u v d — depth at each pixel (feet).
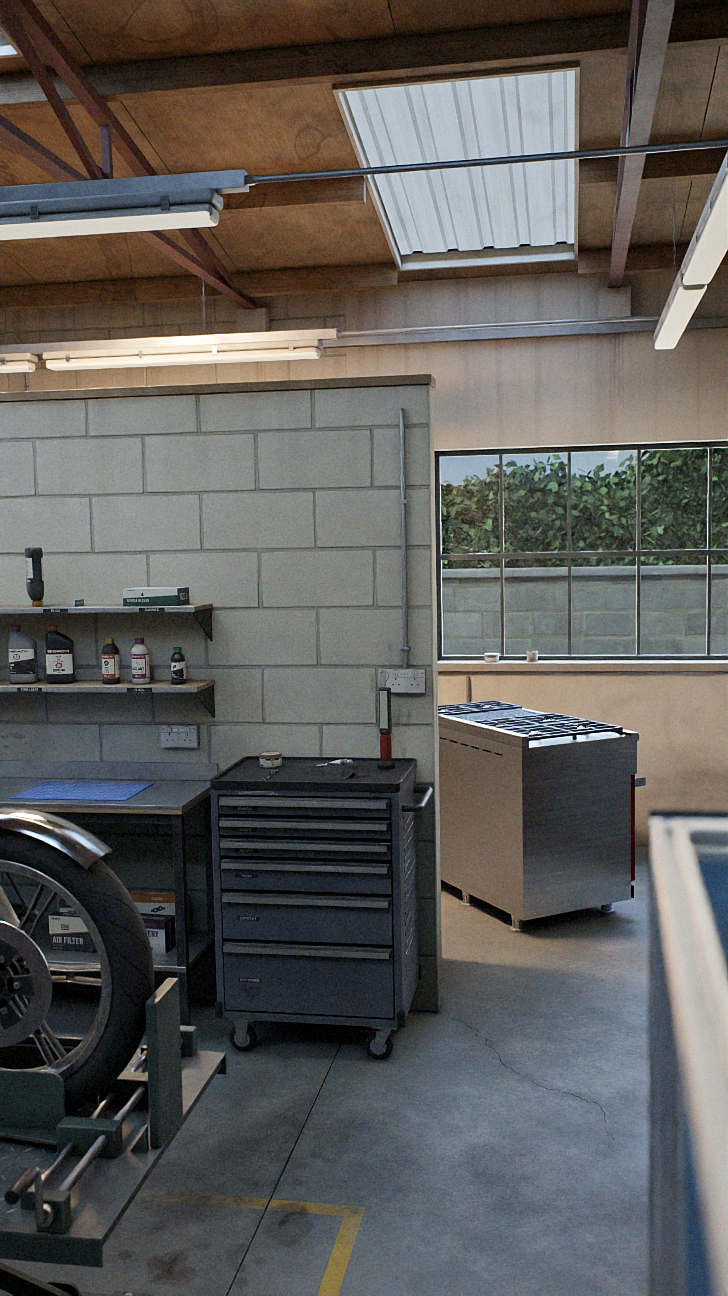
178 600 14.330
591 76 15.552
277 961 13.491
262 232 20.304
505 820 17.747
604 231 20.117
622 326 21.582
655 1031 2.278
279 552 14.652
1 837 7.847
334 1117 12.243
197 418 14.680
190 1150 11.650
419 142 17.754
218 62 15.133
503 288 22.048
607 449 22.378
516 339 22.096
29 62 13.553
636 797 22.525
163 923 14.329
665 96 16.008
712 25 14.043
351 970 13.344
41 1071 7.834
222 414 14.608
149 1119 7.772
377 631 14.527
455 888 20.065
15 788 14.842
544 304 21.946
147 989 7.857
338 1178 11.086
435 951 14.791
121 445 14.878
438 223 20.391
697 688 22.129
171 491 14.818
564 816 17.682
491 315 22.134
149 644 15.067
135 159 16.519
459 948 17.150
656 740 22.355
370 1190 10.874
